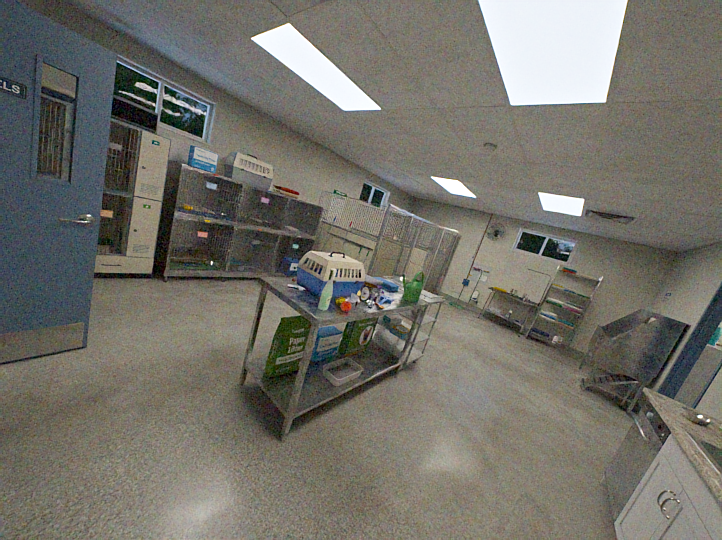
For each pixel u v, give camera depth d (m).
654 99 1.509
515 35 1.368
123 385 1.748
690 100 1.439
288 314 3.543
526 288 6.457
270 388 1.843
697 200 2.600
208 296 3.355
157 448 1.435
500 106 2.037
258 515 1.279
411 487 1.658
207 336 2.539
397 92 2.307
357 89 2.469
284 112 3.847
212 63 2.900
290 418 1.663
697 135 1.693
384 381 2.695
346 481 1.571
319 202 5.629
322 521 1.335
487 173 3.774
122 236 2.955
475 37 1.462
